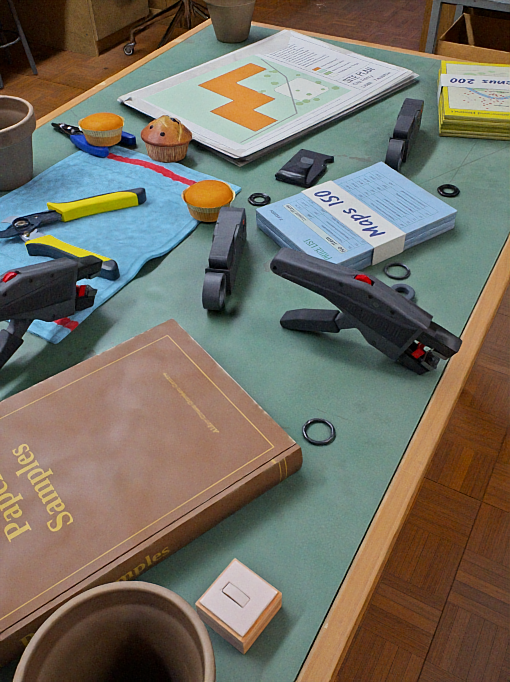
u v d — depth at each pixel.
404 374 0.659
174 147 0.939
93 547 0.492
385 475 0.574
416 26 3.448
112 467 0.543
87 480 0.534
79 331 0.710
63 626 0.396
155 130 0.930
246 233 0.821
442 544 1.348
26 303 0.643
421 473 0.576
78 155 0.976
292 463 0.557
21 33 2.923
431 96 1.112
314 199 0.839
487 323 0.711
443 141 1.000
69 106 1.103
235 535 0.535
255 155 0.957
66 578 0.475
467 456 1.502
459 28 2.731
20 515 0.512
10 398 0.598
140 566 0.496
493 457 1.499
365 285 0.618
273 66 1.182
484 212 0.862
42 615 0.457
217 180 0.867
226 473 0.537
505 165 0.947
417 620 1.238
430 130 1.026
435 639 1.213
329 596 0.497
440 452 1.511
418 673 1.171
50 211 0.845
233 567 0.488
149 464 0.545
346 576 0.509
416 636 1.217
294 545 0.528
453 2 2.379
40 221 0.832
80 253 0.773
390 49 1.261
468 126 0.994
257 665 0.463
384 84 1.115
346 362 0.672
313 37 1.312
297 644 0.473
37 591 0.468
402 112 0.963
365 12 3.611
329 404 0.632
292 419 0.620
